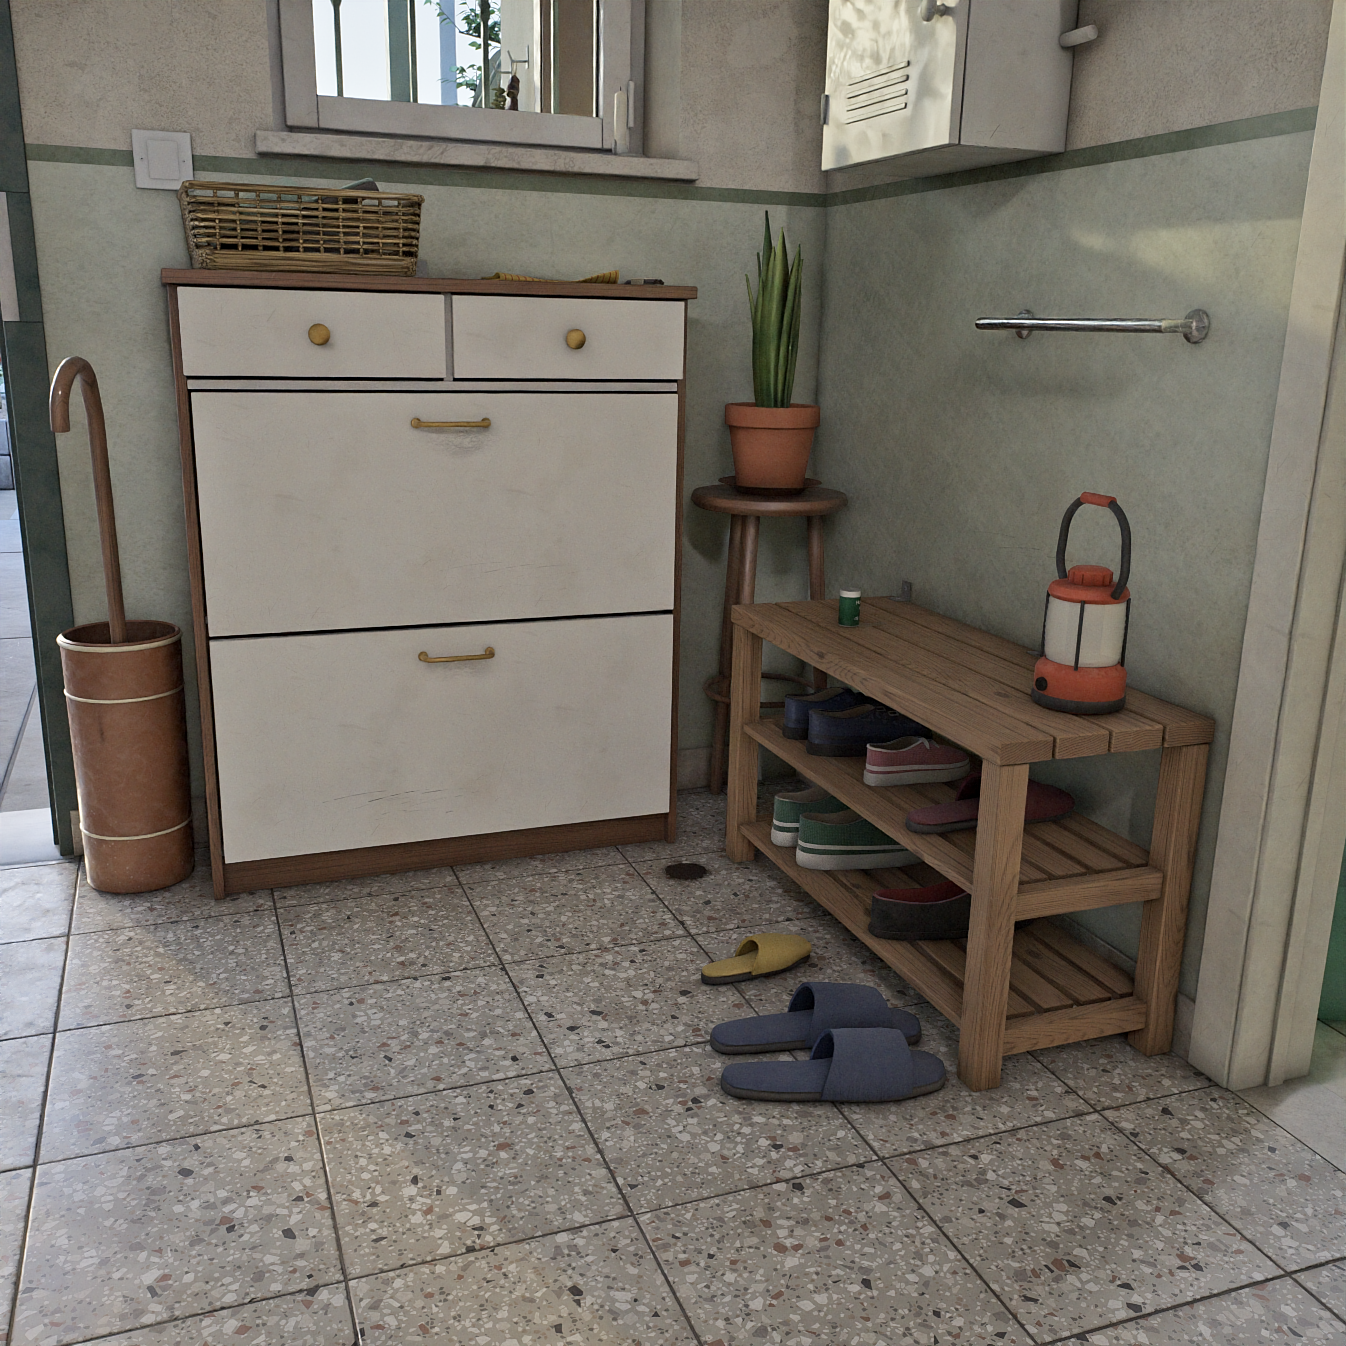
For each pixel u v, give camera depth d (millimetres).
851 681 1865
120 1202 1421
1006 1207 1442
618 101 2378
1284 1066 1683
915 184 2208
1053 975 1802
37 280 2077
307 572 2054
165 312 2154
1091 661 1636
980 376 2072
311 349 1976
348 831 2181
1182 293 1653
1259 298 1539
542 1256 1351
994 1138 1564
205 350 1925
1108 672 1640
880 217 2323
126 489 2199
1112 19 1739
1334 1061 1748
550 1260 1345
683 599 2604
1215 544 1630
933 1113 1610
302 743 2118
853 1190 1464
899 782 1982
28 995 1843
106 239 2099
